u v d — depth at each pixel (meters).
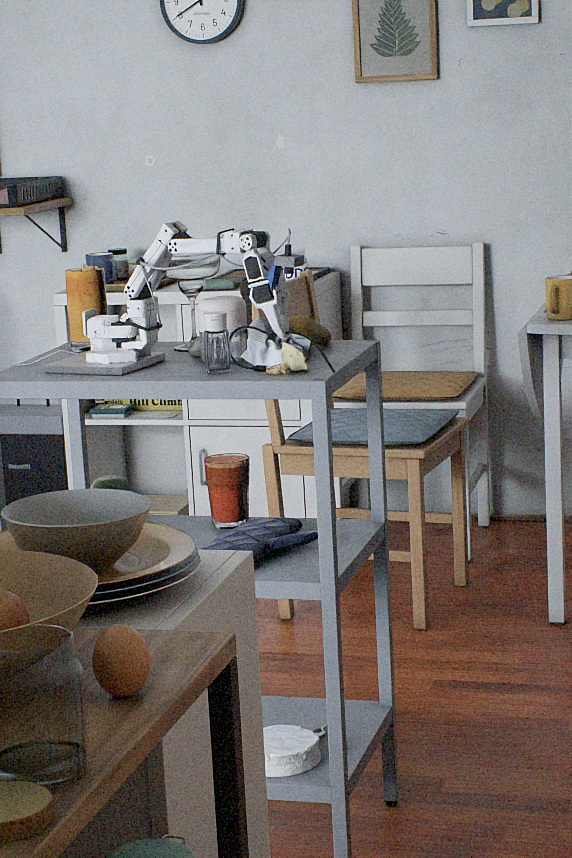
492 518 5.209
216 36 5.106
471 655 4.058
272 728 3.035
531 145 4.962
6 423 5.337
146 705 1.323
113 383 2.829
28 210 5.054
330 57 5.064
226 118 5.186
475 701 3.770
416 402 4.736
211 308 2.899
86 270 3.128
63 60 5.285
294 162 5.158
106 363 2.909
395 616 4.370
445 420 4.389
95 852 1.648
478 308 5.030
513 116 4.959
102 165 5.322
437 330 5.148
